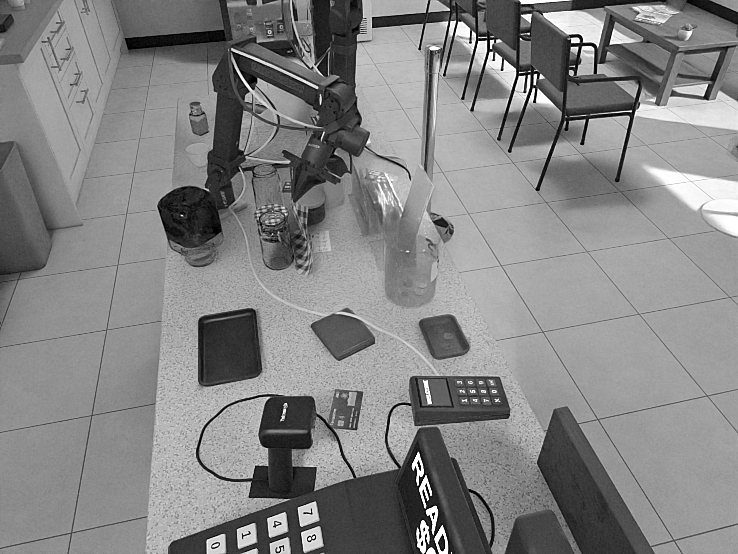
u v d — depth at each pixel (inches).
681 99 164.90
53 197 115.74
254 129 72.44
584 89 125.43
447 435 39.12
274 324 47.40
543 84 128.02
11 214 100.83
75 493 75.11
